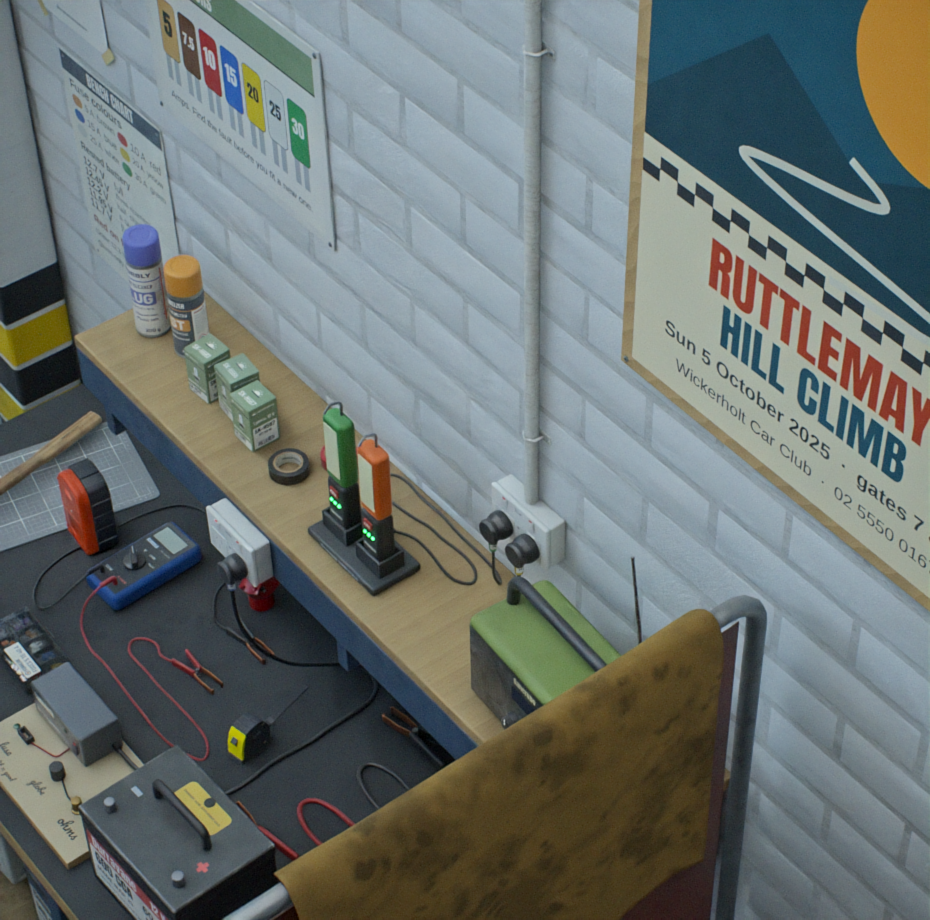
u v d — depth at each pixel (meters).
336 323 3.365
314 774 3.593
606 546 3.011
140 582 3.829
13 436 4.128
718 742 2.798
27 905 4.270
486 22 2.657
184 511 3.995
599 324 2.766
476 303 2.993
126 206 3.798
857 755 2.745
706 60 2.340
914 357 2.290
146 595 3.858
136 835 3.299
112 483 4.040
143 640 3.788
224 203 3.486
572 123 2.609
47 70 3.817
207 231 3.588
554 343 2.874
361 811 3.543
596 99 2.550
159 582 3.857
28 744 3.613
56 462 4.077
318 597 3.298
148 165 3.644
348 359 3.386
